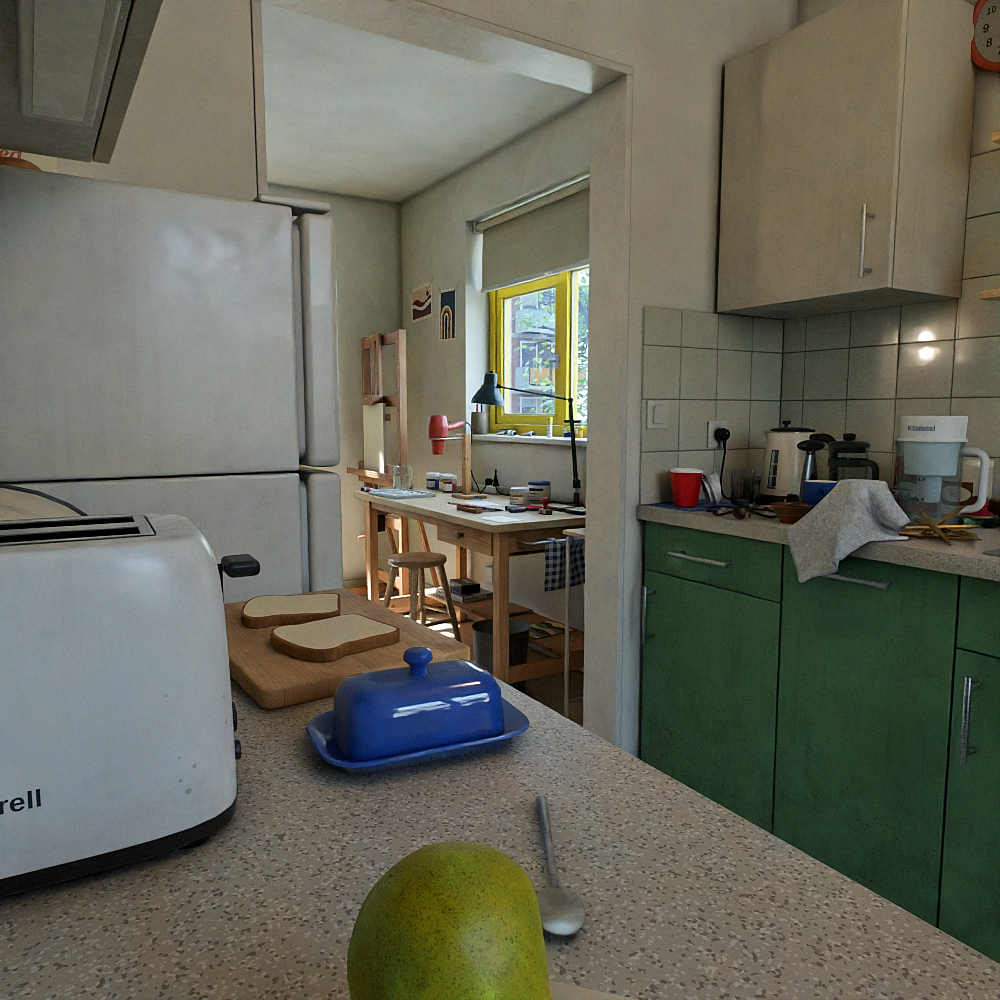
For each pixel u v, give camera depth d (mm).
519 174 3682
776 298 2089
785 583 1800
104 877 438
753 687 1899
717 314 2286
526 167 3629
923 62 1810
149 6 566
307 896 420
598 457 2231
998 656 1409
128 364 978
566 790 538
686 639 2086
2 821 407
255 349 1058
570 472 3467
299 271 1091
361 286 4761
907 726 1565
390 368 4911
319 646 760
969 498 1870
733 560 1930
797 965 369
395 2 1690
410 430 4896
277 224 1058
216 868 446
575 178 3405
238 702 701
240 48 1535
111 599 425
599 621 2270
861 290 1878
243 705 694
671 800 524
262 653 780
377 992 236
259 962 370
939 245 1915
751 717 1909
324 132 3621
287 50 2805
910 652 1551
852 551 1595
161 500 1013
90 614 420
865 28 1833
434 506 3327
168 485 1016
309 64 2917
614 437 2165
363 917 253
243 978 360
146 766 440
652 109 2096
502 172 3808
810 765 1770
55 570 413
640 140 2084
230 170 1546
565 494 3509
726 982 357
